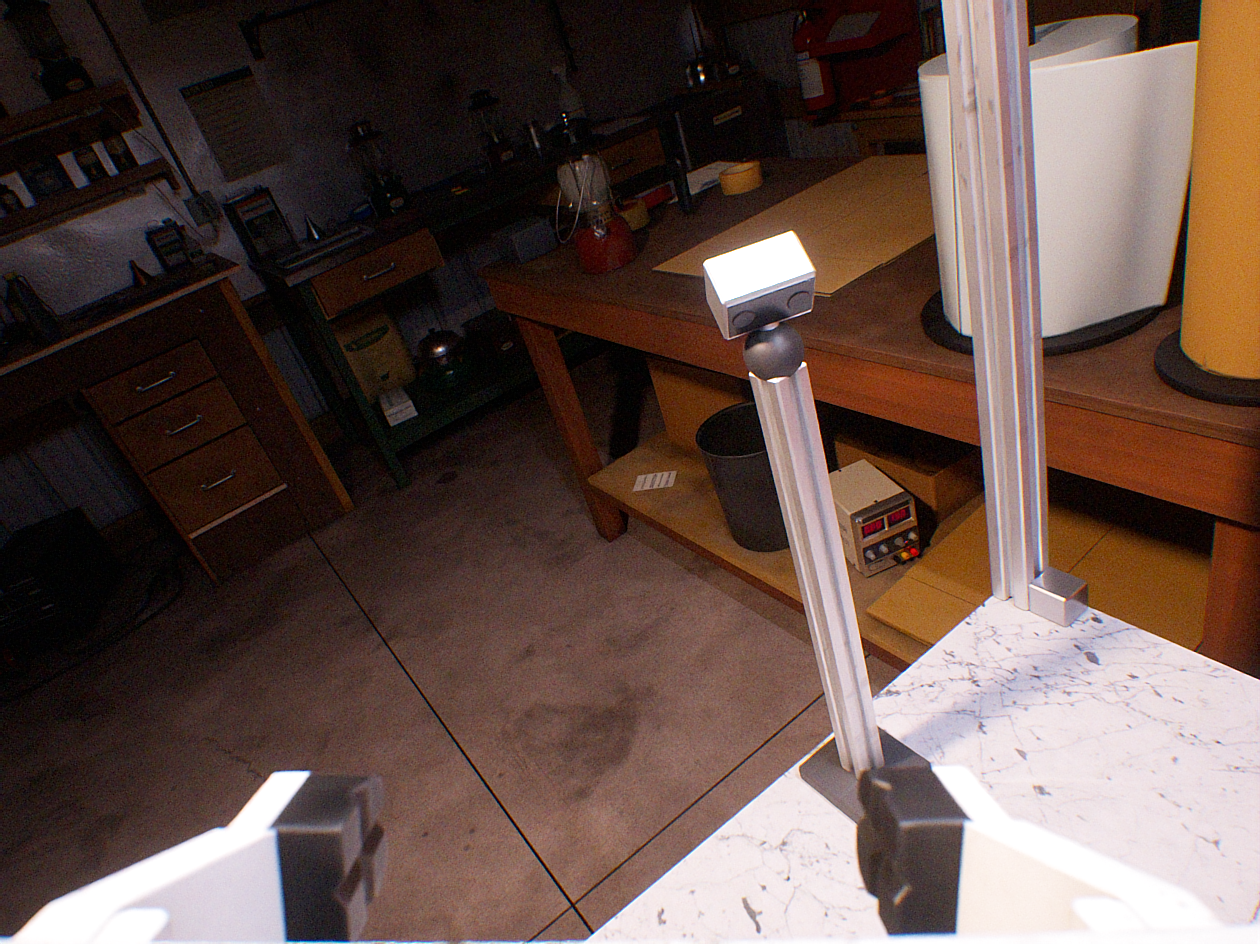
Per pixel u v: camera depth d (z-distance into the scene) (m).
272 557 3.022
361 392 2.991
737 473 1.687
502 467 3.085
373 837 0.115
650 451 2.346
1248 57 0.621
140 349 2.606
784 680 1.796
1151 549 1.440
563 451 3.047
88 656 2.788
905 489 1.738
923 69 0.908
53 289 2.962
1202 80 0.670
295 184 3.312
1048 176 0.829
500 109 3.376
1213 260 0.725
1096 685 0.527
